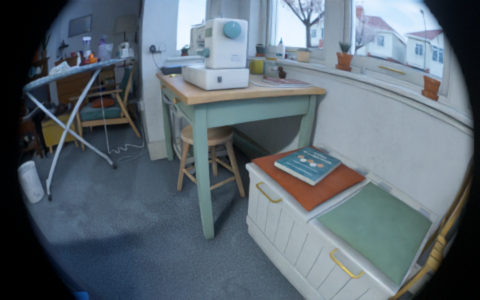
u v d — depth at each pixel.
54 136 1.555
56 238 0.731
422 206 0.558
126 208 1.128
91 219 0.970
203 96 0.663
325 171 0.693
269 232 0.834
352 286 0.442
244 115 0.812
